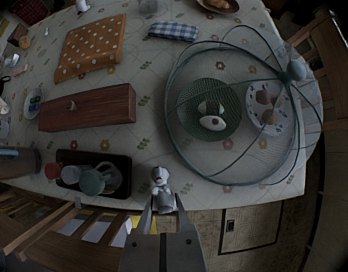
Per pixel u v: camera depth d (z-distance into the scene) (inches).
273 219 35.72
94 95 10.02
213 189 10.92
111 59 11.35
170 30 11.43
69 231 28.60
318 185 35.39
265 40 5.63
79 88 12.09
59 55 12.65
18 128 12.30
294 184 10.52
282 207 35.81
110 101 9.91
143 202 11.09
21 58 13.30
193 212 37.34
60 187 11.50
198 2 11.50
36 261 6.02
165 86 11.67
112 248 9.44
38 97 11.76
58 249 7.92
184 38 11.55
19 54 13.46
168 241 5.09
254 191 10.73
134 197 11.15
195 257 4.20
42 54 12.93
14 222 9.96
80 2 11.40
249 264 34.82
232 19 11.99
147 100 11.65
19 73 12.68
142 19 12.41
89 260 7.68
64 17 13.34
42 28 13.54
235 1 11.45
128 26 12.40
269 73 11.37
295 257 33.50
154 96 11.65
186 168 11.14
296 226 34.84
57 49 12.77
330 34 7.52
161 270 3.68
